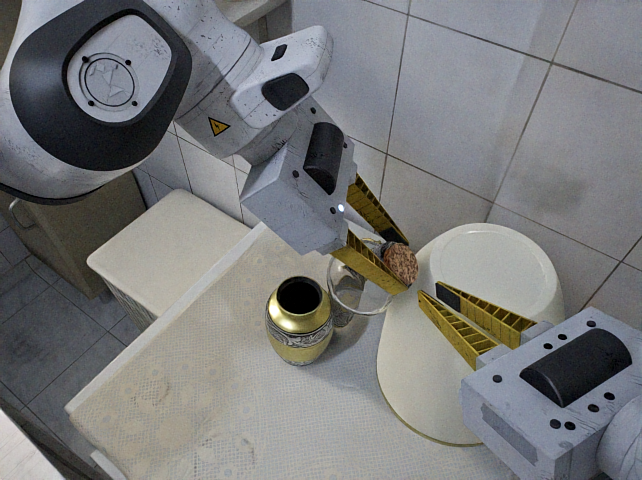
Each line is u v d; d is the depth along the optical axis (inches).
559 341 13.85
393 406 25.83
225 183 50.87
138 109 11.45
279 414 28.46
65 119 10.67
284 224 15.73
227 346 31.11
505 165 29.10
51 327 69.40
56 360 66.29
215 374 29.94
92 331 69.05
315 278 34.39
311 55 13.32
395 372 23.81
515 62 24.83
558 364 12.35
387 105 31.53
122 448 27.23
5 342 67.91
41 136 10.77
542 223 30.19
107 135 11.12
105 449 27.44
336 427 28.02
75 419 28.30
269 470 26.57
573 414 11.72
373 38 28.94
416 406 23.71
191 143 49.85
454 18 25.25
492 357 14.25
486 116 27.77
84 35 10.68
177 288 47.59
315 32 14.25
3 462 26.86
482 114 27.84
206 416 28.34
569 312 33.57
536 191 28.93
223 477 26.31
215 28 13.57
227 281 34.17
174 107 12.53
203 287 33.89
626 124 23.55
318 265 35.09
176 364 30.35
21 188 14.38
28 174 12.98
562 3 21.88
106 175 12.23
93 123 10.87
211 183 52.71
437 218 35.43
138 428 27.87
